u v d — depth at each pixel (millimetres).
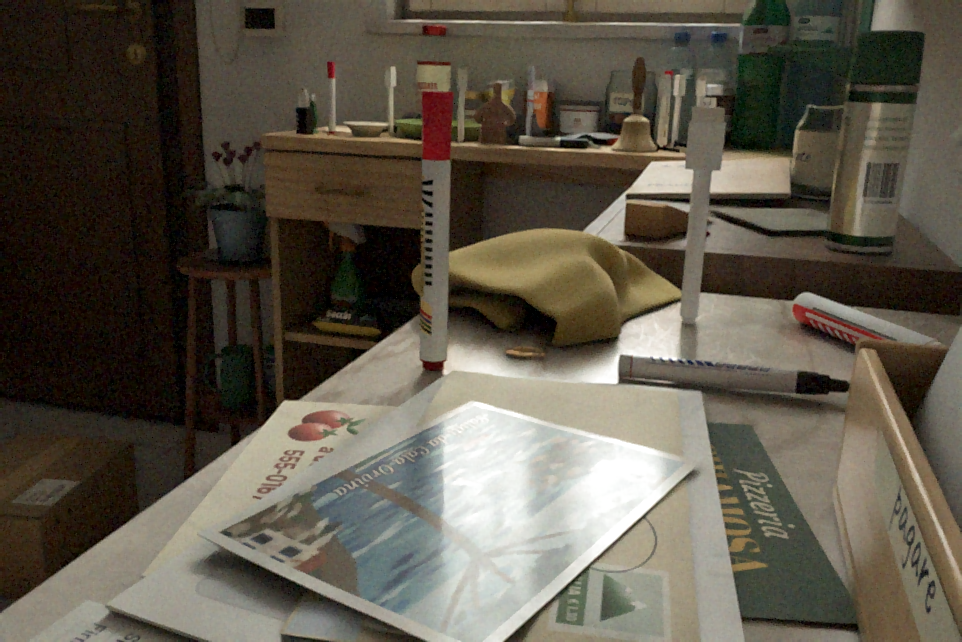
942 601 166
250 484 323
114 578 263
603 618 238
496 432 357
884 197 672
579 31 1822
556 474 321
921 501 193
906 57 645
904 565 199
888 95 652
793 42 1440
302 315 1909
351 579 252
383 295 2120
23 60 2234
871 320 499
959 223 717
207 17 2084
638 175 1867
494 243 586
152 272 2293
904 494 207
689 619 239
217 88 2123
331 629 235
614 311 516
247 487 321
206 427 2368
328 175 1688
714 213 857
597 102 1802
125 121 2202
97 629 239
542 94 1831
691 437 363
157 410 2401
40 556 1586
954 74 793
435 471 321
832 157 961
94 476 1741
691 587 254
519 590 248
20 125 2289
